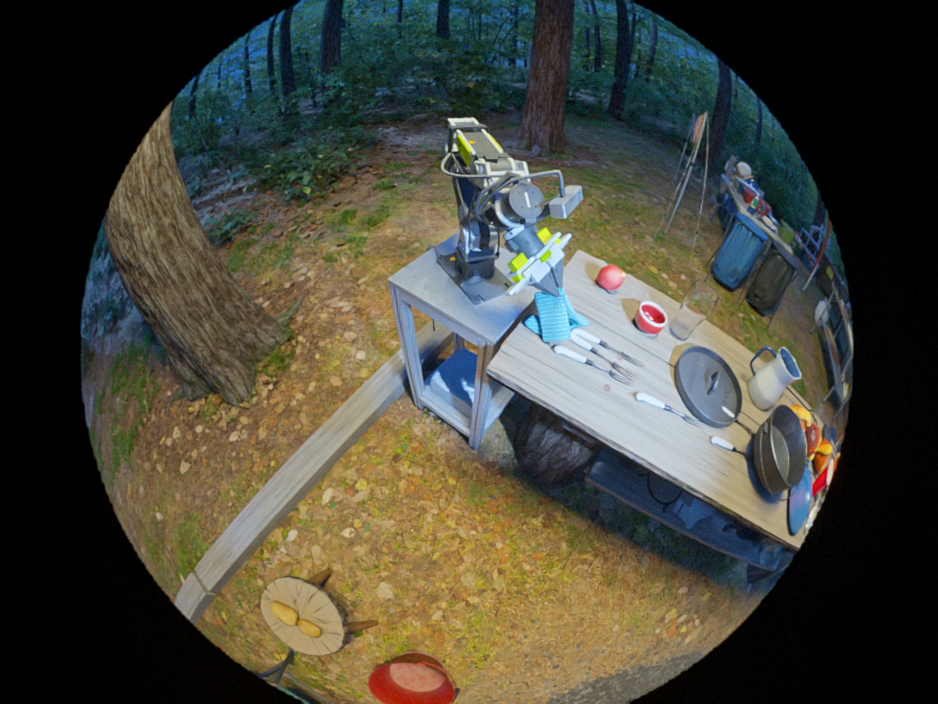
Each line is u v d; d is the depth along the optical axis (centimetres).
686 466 49.2
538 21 214.9
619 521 109.4
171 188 66.4
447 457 127.9
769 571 55.3
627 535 105.0
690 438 52.9
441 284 79.7
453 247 90.1
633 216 275.6
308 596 61.8
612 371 62.2
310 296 185.3
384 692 50.8
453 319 73.2
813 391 145.2
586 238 236.7
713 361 64.1
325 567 94.8
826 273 243.0
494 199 48.3
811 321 209.8
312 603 60.6
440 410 126.3
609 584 92.3
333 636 54.6
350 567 96.3
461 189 65.4
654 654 62.6
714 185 464.7
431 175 306.0
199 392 132.5
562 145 374.6
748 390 59.3
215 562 77.4
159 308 84.2
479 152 50.5
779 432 47.3
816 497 31.5
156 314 85.0
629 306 75.9
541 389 60.1
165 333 95.1
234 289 123.8
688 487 47.1
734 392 58.3
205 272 102.1
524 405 143.9
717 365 63.3
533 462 114.2
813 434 40.0
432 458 127.5
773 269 159.9
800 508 34.1
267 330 149.6
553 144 373.5
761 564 55.8
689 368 62.5
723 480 46.2
